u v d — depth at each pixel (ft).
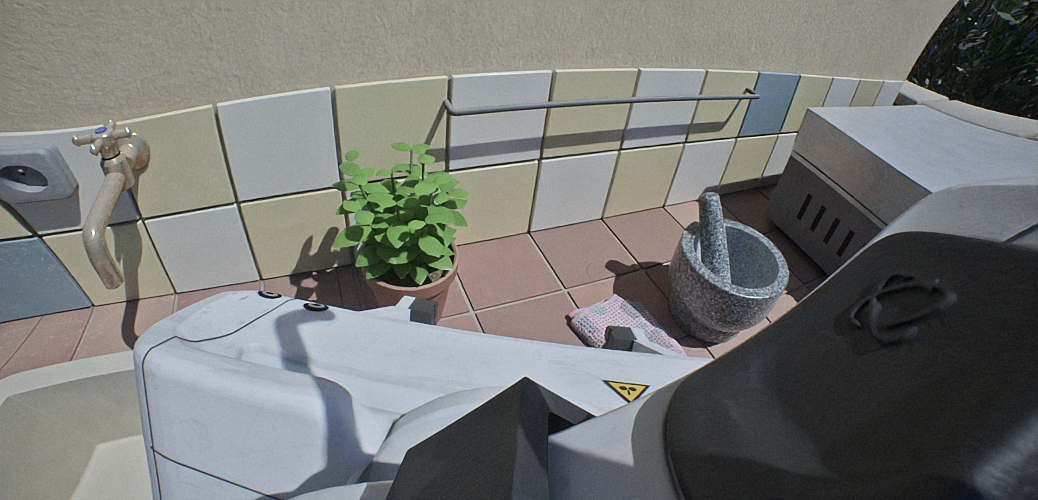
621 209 2.992
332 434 0.246
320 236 2.256
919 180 2.003
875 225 2.253
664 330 2.252
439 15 1.857
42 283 1.738
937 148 2.454
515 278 2.499
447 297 2.346
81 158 1.512
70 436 1.726
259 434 0.249
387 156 2.136
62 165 1.467
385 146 2.101
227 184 1.888
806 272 2.731
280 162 1.938
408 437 0.271
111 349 1.758
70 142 1.461
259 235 2.110
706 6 2.303
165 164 1.701
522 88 2.184
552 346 0.457
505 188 2.522
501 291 2.414
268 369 0.269
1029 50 8.420
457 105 2.113
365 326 0.440
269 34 1.626
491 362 0.407
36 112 1.388
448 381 0.364
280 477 0.252
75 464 1.729
